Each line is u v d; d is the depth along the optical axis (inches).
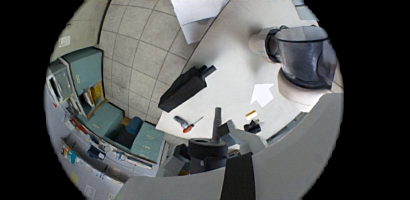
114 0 12.56
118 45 29.41
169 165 2.80
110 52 30.90
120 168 38.60
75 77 16.44
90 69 24.72
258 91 10.70
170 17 24.29
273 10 3.88
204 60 8.87
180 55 34.54
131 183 1.99
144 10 20.85
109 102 52.51
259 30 6.05
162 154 67.31
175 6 8.35
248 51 7.77
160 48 32.49
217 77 9.99
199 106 12.76
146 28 26.43
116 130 50.92
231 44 7.57
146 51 32.95
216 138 3.22
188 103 12.50
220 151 2.49
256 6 4.28
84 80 23.03
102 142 33.67
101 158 30.02
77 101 22.15
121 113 53.18
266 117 14.12
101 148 30.36
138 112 57.33
